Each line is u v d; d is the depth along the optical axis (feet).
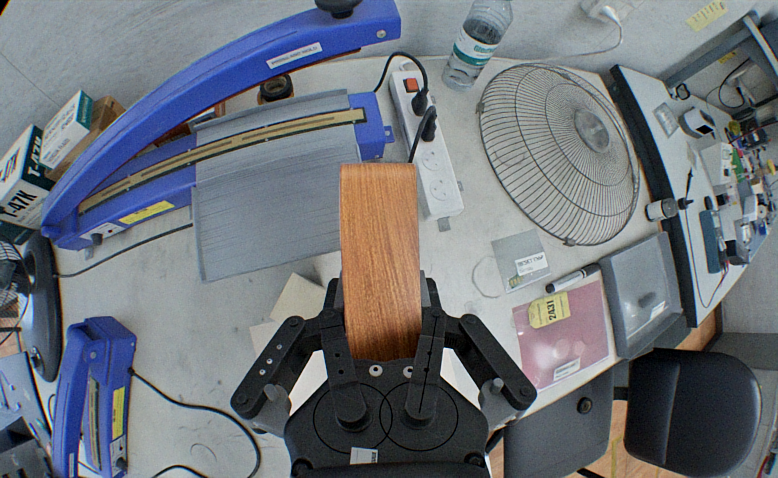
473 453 0.298
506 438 2.459
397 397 0.350
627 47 1.662
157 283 1.031
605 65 1.965
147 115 0.546
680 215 1.714
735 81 1.750
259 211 0.996
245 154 1.001
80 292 0.855
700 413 1.640
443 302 1.354
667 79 1.972
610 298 1.564
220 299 1.114
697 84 2.159
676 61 1.760
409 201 0.486
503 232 1.471
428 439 0.304
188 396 1.004
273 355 0.374
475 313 1.385
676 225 1.757
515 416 0.372
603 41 1.611
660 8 1.101
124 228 0.956
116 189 0.815
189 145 0.948
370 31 0.625
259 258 0.978
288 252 1.007
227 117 0.972
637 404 2.365
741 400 1.266
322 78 1.344
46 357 0.604
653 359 2.312
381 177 0.475
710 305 1.749
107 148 0.538
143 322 0.983
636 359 2.520
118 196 0.828
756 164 3.076
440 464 0.221
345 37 0.622
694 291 1.681
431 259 1.365
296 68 0.709
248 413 0.296
